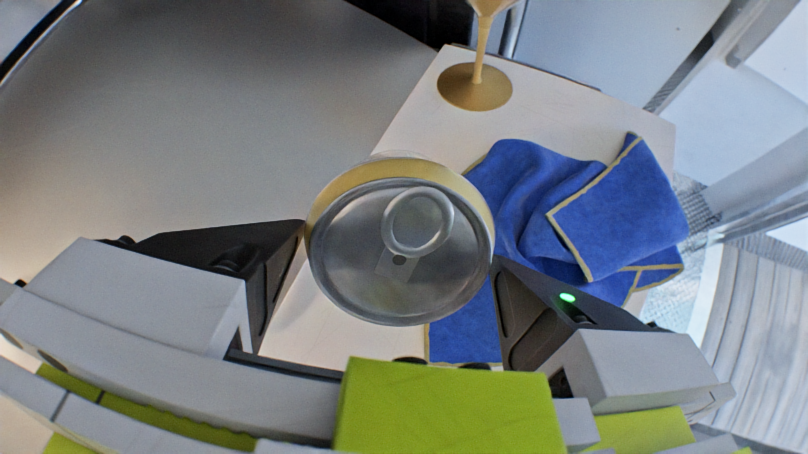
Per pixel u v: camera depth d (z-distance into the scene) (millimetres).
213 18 272
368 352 253
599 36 911
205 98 267
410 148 311
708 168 1116
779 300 1040
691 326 1076
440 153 307
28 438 160
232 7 279
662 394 56
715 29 1482
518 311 101
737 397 925
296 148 293
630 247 234
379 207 103
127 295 51
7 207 189
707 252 1172
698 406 63
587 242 237
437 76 339
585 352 65
